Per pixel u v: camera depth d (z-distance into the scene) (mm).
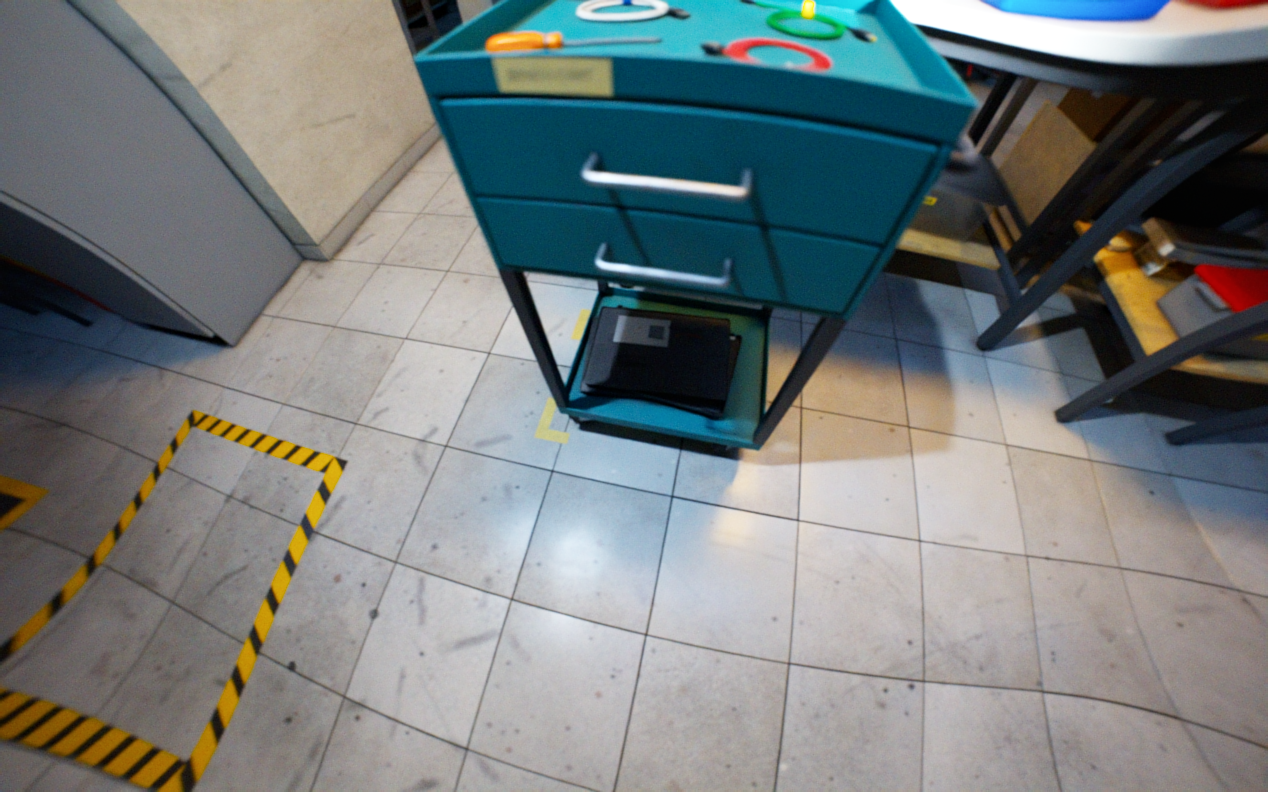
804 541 847
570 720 689
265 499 916
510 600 804
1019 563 787
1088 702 631
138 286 883
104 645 724
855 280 397
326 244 1349
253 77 937
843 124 281
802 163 307
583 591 811
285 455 979
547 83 295
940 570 796
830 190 321
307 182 1218
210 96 847
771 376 1065
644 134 317
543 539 867
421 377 1095
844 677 706
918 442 953
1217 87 469
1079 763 585
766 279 426
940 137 259
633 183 320
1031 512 844
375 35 1299
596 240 431
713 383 877
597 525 880
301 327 1214
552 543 862
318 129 1201
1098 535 799
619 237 421
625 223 403
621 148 332
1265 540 769
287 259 1323
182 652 721
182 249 959
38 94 667
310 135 1178
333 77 1192
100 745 635
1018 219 1197
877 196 313
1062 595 740
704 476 931
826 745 647
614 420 861
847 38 378
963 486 889
